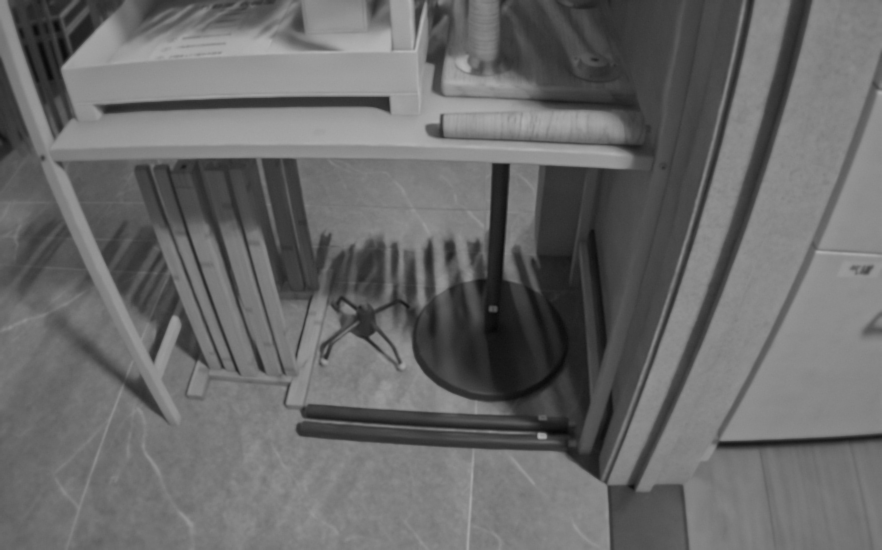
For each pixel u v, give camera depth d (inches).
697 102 24.43
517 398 43.24
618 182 40.55
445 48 30.92
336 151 26.06
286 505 38.33
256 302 39.03
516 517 37.53
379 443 41.27
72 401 43.32
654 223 27.10
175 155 26.70
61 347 46.69
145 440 41.32
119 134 27.17
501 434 40.51
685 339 28.80
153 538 36.50
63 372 45.07
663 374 30.66
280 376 44.07
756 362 31.76
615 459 36.71
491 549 36.19
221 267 37.29
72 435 41.38
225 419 42.54
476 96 27.70
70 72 26.28
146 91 26.90
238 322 40.38
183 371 45.22
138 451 40.72
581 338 46.45
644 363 30.54
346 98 28.08
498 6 26.12
